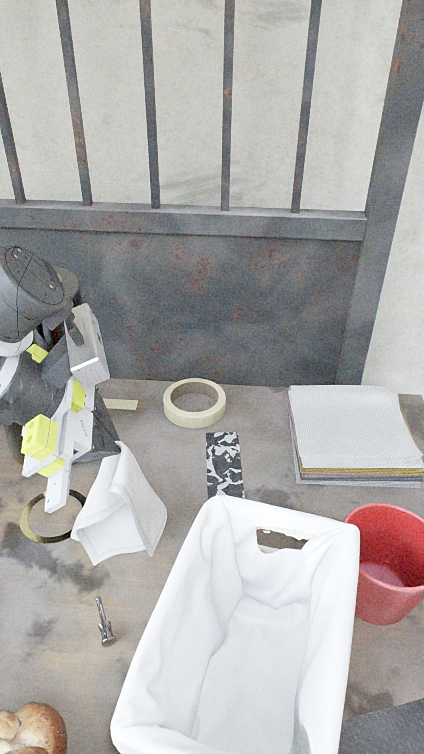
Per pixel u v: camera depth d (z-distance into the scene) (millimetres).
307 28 826
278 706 503
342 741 502
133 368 1154
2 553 661
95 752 494
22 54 877
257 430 841
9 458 789
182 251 984
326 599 481
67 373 479
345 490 745
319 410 821
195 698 464
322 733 377
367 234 921
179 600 469
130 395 907
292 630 564
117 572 641
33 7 837
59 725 484
